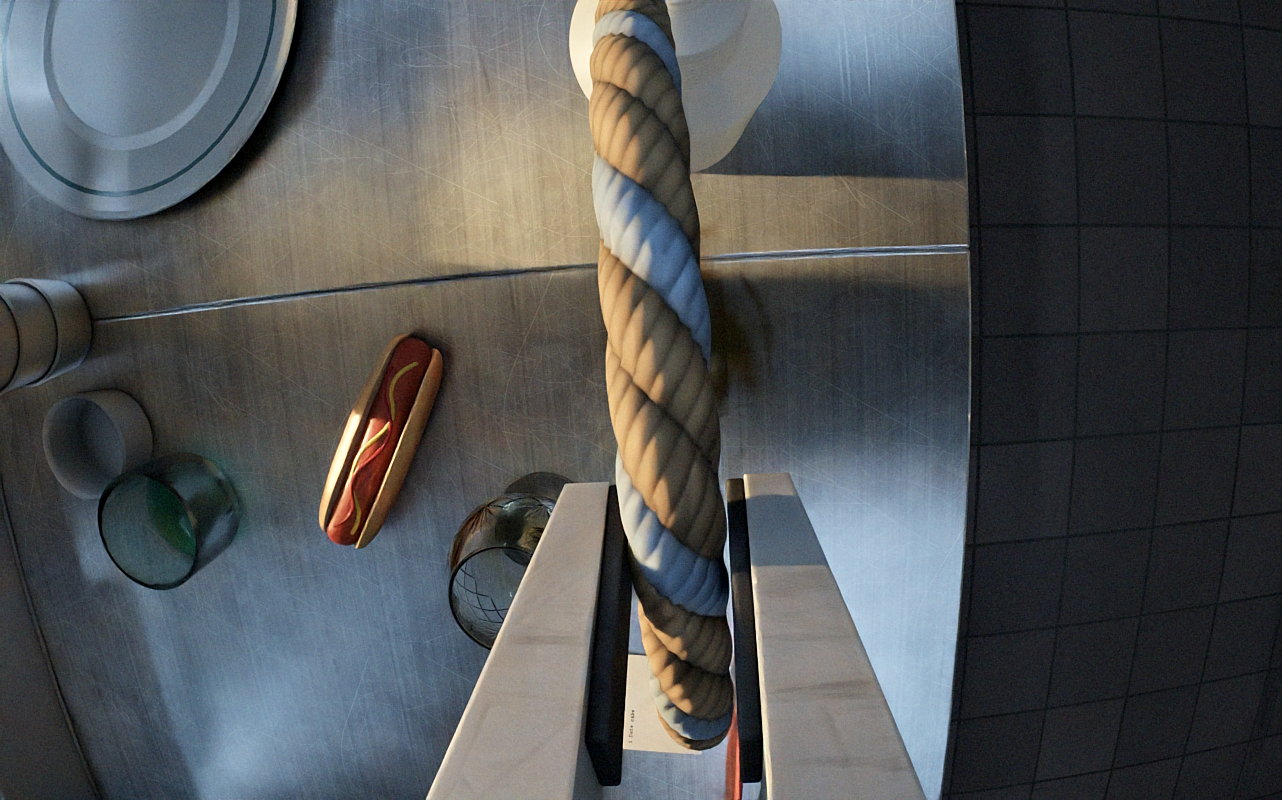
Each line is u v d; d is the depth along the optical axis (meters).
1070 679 1.502
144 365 0.508
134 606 0.552
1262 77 1.216
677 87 0.084
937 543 0.509
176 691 0.567
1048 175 1.291
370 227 0.481
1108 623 1.471
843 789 0.055
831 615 0.070
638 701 0.544
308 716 0.563
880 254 0.471
